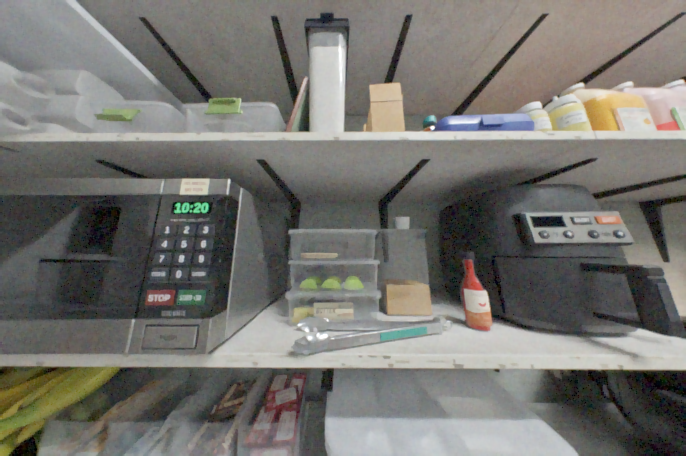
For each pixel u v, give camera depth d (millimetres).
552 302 292
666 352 246
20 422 292
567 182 476
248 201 324
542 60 536
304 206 676
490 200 374
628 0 407
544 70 566
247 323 342
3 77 307
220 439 326
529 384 552
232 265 275
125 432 355
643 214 660
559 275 295
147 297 229
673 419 325
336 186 507
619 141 296
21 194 260
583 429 403
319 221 664
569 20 443
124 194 260
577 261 296
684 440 315
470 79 596
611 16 435
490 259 358
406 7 419
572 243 300
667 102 387
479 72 573
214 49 507
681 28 459
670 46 499
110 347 218
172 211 254
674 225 651
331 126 311
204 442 322
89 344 219
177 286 234
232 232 273
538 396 545
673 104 384
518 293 317
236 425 352
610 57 528
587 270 286
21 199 257
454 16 435
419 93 650
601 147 313
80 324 223
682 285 608
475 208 404
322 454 354
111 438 327
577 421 422
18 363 241
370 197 614
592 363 236
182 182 263
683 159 354
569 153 332
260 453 301
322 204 677
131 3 413
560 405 465
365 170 404
